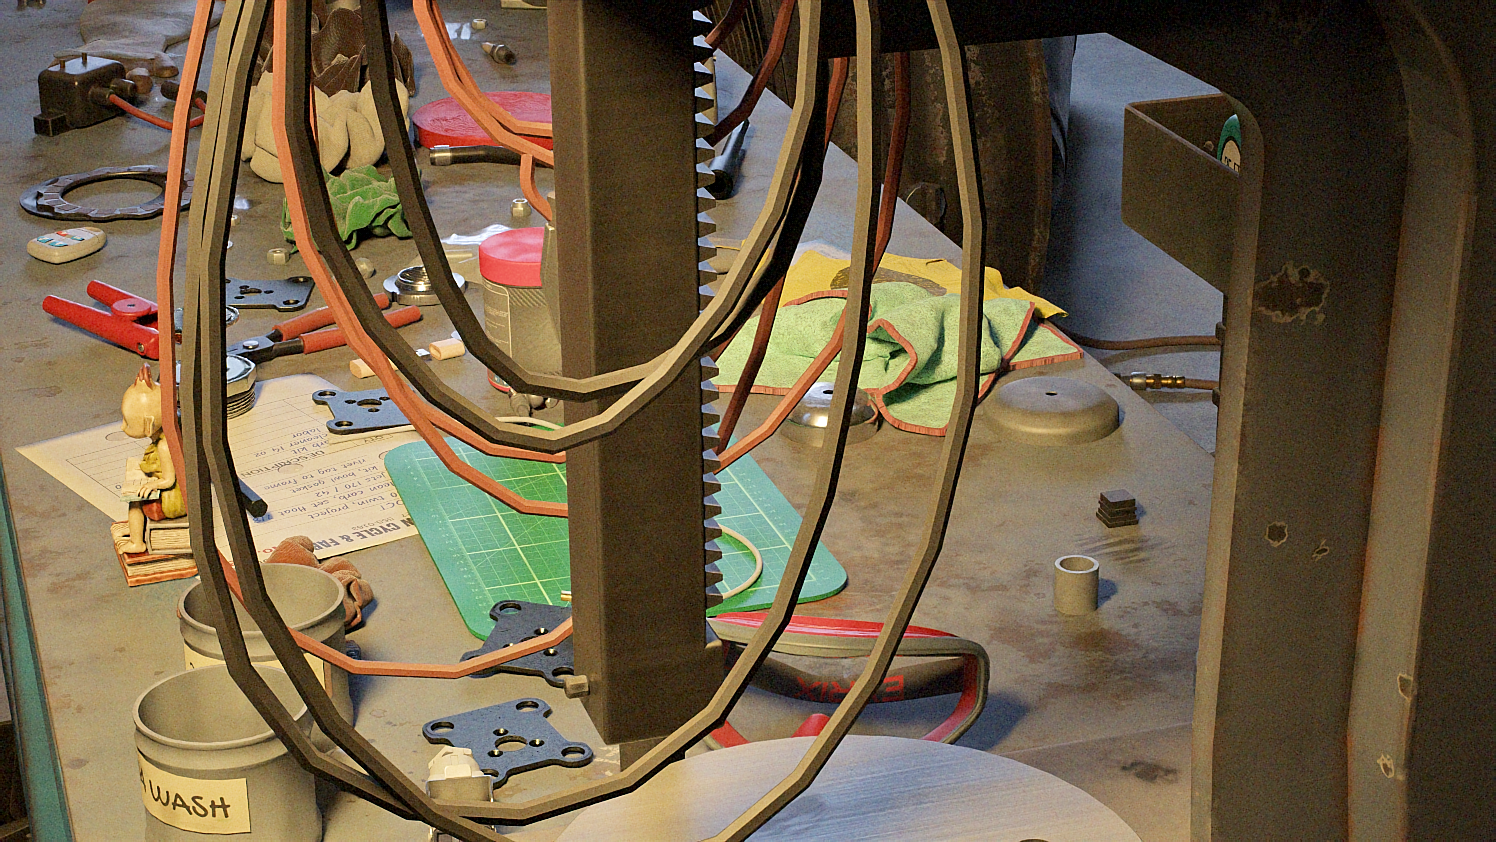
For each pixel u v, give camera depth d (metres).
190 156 2.457
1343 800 1.128
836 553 1.692
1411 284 1.039
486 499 1.760
